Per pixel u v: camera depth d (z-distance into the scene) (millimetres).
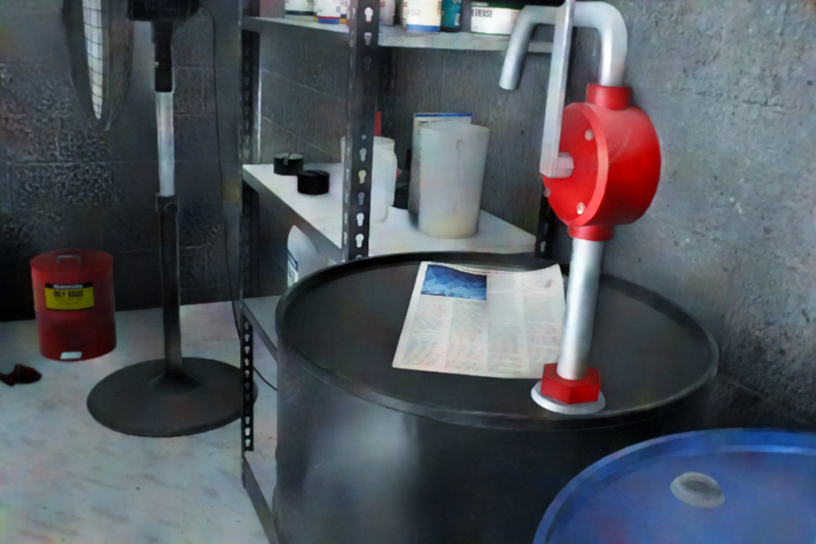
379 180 2042
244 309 2237
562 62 759
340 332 1038
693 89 1253
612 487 732
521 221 1737
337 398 886
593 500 710
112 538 2169
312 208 1751
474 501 847
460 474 840
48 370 3093
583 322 856
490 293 1214
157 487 2407
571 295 854
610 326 1115
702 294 1270
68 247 3523
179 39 3449
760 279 1163
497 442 822
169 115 2627
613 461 744
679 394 881
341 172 2140
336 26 1676
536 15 906
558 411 866
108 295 3218
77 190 3466
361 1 1294
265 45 3510
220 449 2632
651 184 774
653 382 950
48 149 3367
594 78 1473
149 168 3563
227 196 3749
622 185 764
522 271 1330
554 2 739
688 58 1257
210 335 3508
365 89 2492
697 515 697
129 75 2344
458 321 1097
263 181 1979
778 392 1148
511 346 1026
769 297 1150
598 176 758
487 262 1354
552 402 872
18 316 3524
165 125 2628
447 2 1703
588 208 778
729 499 723
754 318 1178
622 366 989
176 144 3580
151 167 3566
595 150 760
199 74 3528
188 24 3445
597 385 869
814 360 1089
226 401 2874
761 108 1137
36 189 3396
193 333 3517
